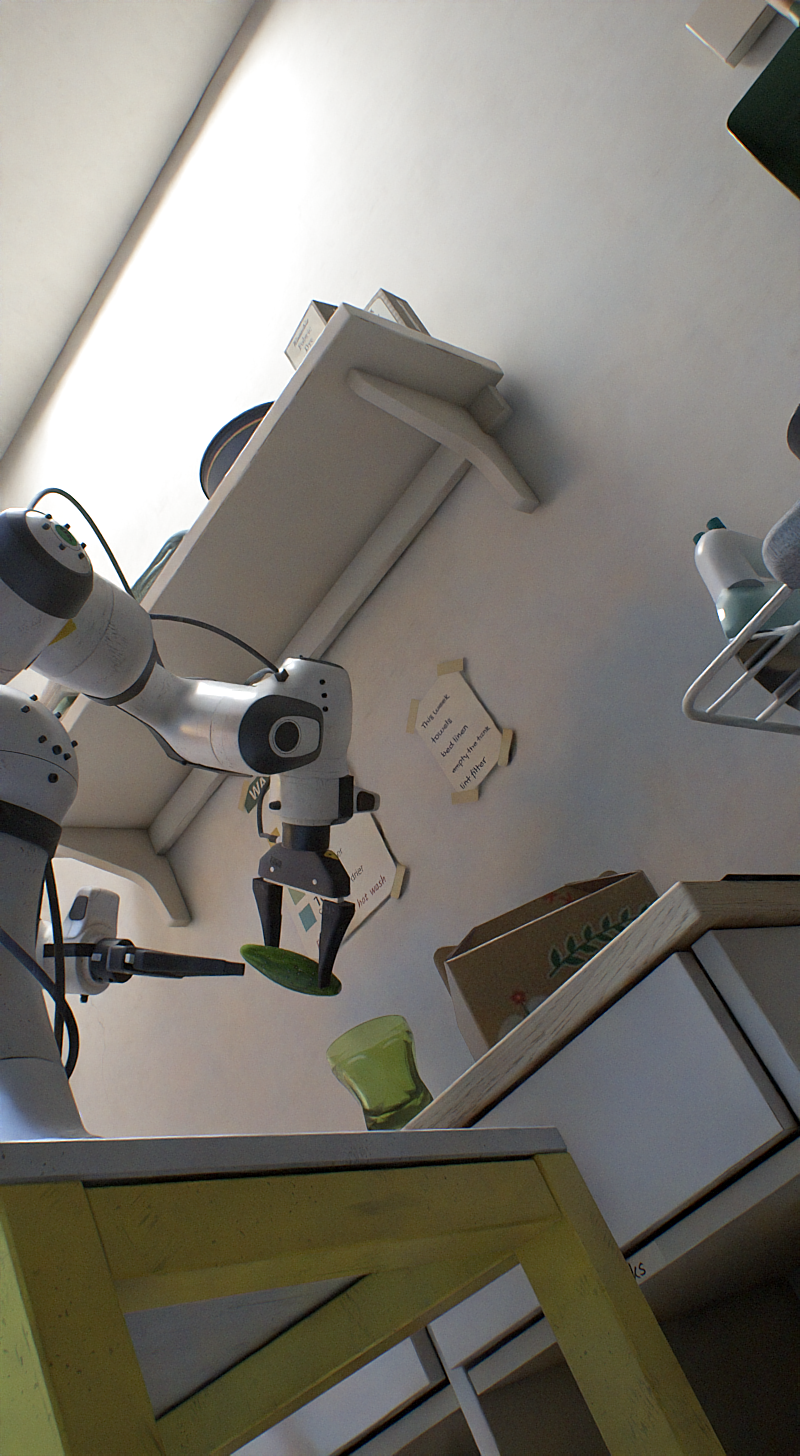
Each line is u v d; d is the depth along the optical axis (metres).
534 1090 0.949
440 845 1.686
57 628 1.123
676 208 1.511
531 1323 1.030
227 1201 0.525
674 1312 1.114
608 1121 0.902
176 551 1.694
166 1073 2.055
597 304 1.582
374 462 1.691
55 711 1.909
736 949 0.880
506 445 1.666
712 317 1.463
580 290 1.602
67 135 2.175
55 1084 0.740
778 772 1.357
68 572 1.090
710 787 1.412
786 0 1.316
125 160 2.251
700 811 1.418
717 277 1.463
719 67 1.486
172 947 2.073
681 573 1.462
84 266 2.371
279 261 2.031
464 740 1.666
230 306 2.113
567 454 1.594
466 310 1.737
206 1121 1.975
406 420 1.582
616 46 1.595
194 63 2.173
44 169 2.203
